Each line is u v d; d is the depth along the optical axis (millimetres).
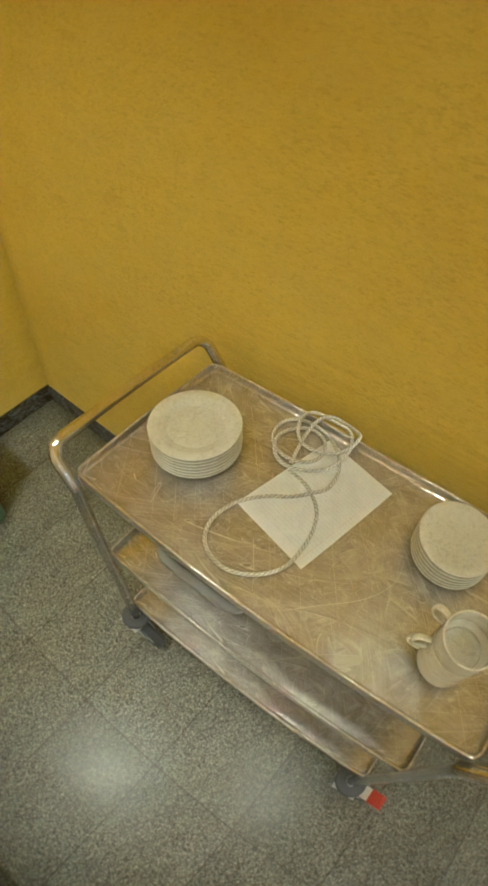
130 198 1015
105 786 1144
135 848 1031
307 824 1098
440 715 583
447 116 528
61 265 1398
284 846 1055
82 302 1451
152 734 1261
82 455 1984
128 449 897
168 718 1299
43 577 1592
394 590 719
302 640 662
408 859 1020
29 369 2005
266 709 1122
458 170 566
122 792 1137
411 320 768
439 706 592
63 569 1620
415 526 802
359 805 1133
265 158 744
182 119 790
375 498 841
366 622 683
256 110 693
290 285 890
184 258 1030
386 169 631
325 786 1173
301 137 679
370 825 1093
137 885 962
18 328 1847
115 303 1328
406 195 638
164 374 1389
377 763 1217
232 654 931
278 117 679
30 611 1500
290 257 848
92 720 1274
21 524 1734
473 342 715
